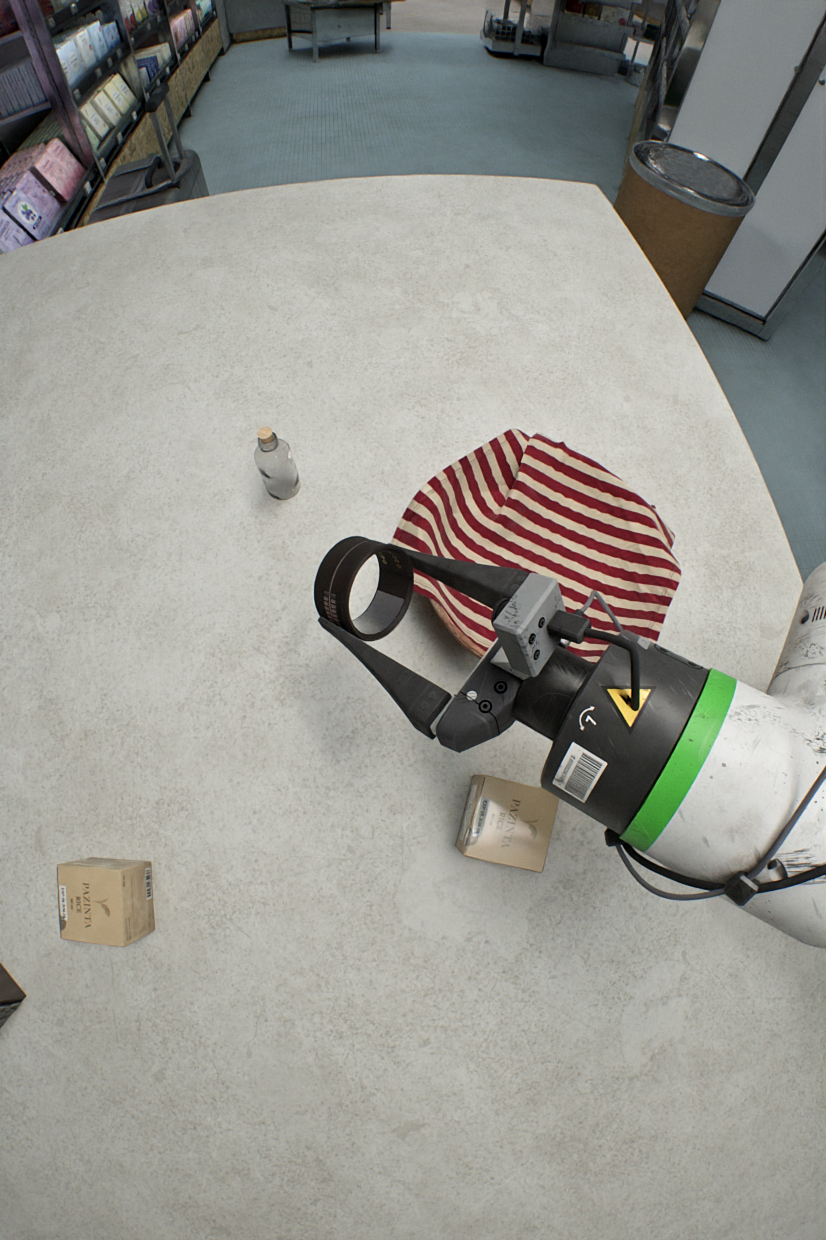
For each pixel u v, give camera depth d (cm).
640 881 22.7
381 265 69.1
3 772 44.1
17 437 57.1
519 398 61.4
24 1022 35.9
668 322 68.8
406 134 221.5
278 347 62.6
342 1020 39.4
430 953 41.9
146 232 72.1
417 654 50.7
